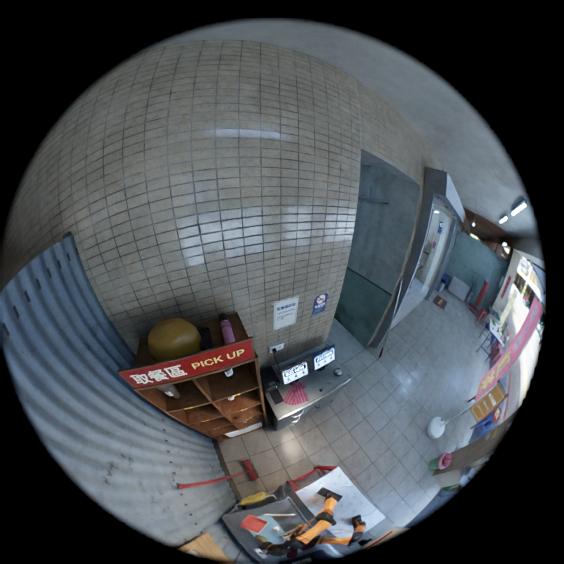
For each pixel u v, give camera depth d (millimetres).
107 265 491
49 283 195
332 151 642
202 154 464
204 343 688
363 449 1194
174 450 612
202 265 711
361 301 2469
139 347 670
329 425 1563
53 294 214
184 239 617
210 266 731
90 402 255
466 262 3149
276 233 785
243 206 652
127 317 645
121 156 308
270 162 585
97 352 423
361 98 445
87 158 209
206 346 679
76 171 204
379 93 397
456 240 3360
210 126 404
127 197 415
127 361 635
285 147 564
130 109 188
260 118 448
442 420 979
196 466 700
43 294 165
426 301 3532
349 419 1586
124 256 520
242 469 1123
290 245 854
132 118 226
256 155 546
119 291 571
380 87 320
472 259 2856
